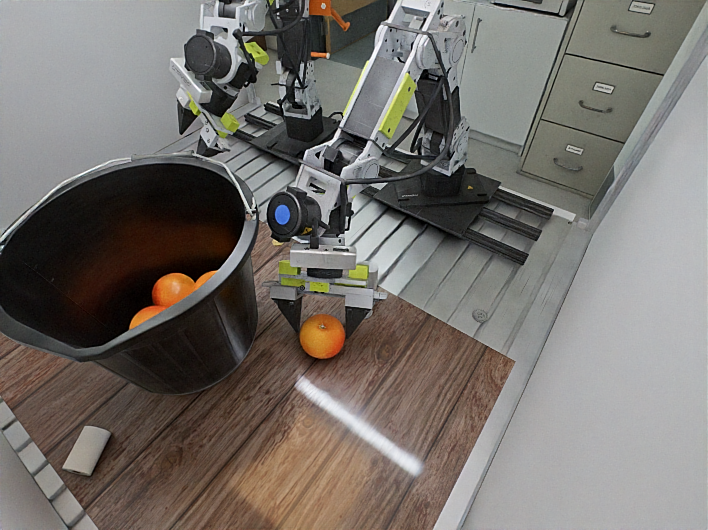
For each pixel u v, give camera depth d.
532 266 0.781
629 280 0.330
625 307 0.299
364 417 0.583
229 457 0.548
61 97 0.844
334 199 0.516
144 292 0.693
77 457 0.515
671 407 0.156
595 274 0.526
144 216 0.627
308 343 0.605
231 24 0.634
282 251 0.816
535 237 0.824
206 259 0.706
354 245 0.829
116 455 0.551
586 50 1.627
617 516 0.152
